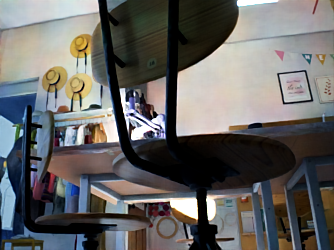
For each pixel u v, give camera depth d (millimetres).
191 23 651
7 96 4569
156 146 608
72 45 4574
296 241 2002
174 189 945
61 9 4655
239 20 4996
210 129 4990
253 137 598
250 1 4161
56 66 4479
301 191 2409
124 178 817
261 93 5059
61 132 3735
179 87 5369
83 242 1125
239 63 5332
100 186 1953
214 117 5053
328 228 3961
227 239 2270
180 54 645
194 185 732
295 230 2028
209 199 2760
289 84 5017
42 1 4489
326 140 1360
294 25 5123
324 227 1444
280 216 2476
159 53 669
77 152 1411
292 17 4948
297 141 1359
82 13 4751
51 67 4508
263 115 4917
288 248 4111
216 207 4534
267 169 773
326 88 4869
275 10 4801
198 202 730
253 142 597
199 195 730
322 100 4810
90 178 1759
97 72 771
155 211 4571
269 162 718
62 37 4684
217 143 589
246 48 5415
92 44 806
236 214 4433
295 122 4725
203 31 636
